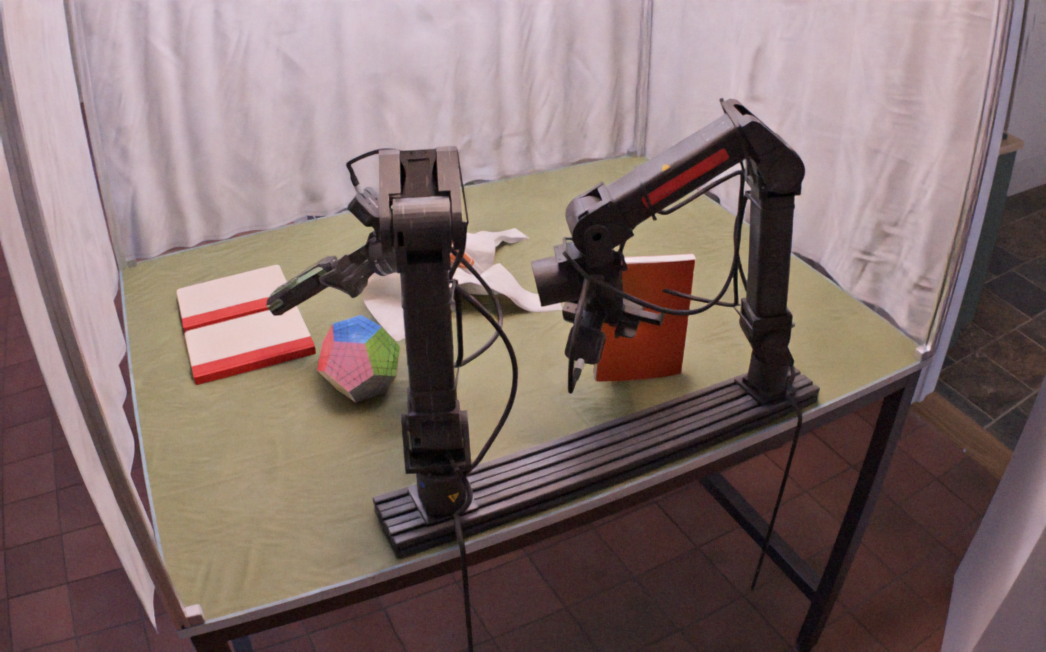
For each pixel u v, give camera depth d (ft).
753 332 3.804
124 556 2.780
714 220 5.903
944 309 4.319
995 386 8.895
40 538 6.905
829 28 4.667
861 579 6.659
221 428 4.006
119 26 4.658
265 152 5.533
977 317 10.164
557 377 4.380
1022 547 4.548
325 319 4.839
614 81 6.524
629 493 3.731
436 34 5.674
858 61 4.553
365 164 5.983
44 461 7.828
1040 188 14.023
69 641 5.943
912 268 4.557
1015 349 9.525
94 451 2.681
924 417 8.469
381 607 6.567
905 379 4.519
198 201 5.519
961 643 5.257
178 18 4.808
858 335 4.680
